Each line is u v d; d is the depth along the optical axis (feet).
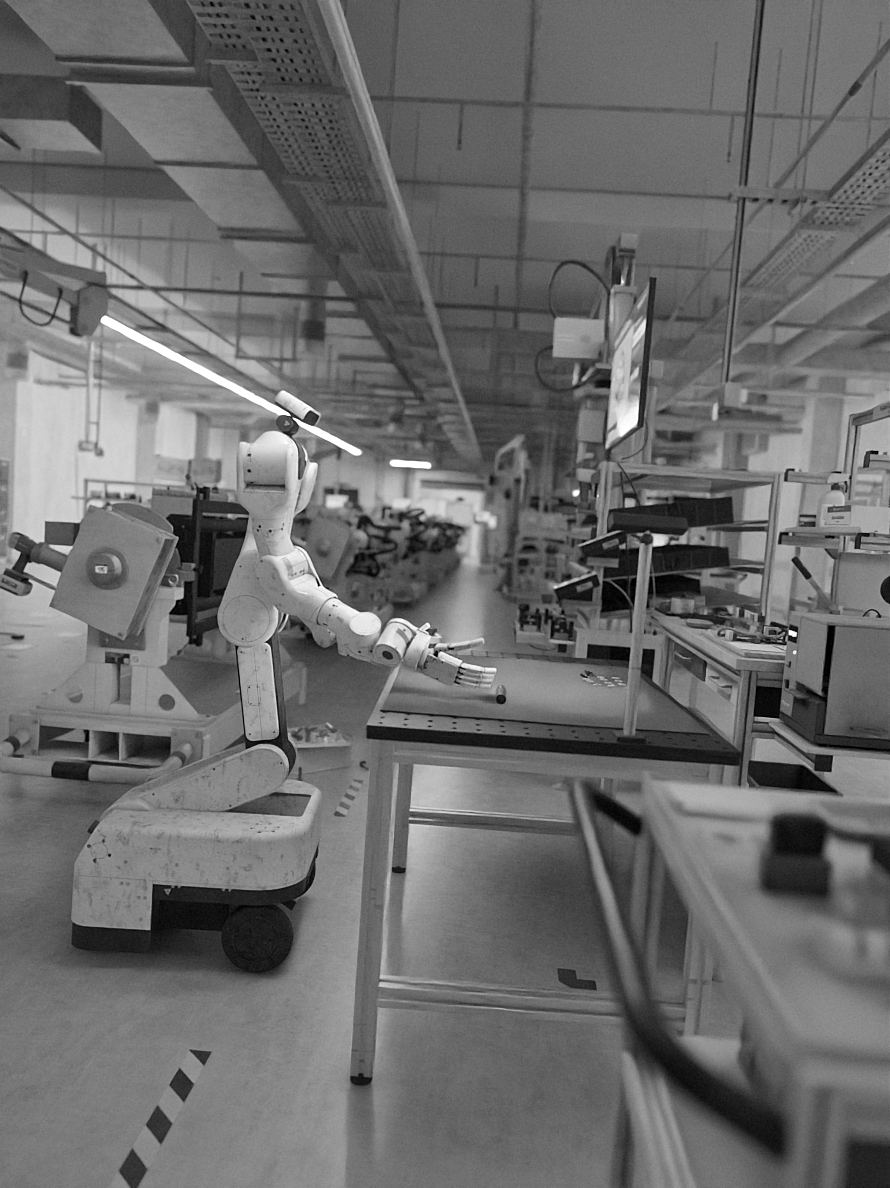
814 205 17.430
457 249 34.862
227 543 14.771
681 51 19.664
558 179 27.259
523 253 30.457
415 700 6.842
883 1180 2.812
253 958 7.598
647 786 3.577
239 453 7.160
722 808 3.243
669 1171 2.987
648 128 23.455
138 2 15.195
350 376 67.861
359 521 27.733
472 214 28.247
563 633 14.145
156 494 15.378
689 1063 1.767
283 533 7.399
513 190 28.112
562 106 19.465
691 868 2.724
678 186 27.136
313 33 12.542
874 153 14.988
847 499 11.366
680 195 27.829
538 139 24.583
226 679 16.066
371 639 7.120
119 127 25.766
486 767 6.014
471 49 20.201
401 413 62.616
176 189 28.771
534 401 47.825
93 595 11.950
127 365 68.307
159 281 43.184
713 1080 1.757
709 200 27.764
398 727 5.964
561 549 22.293
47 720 12.261
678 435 89.490
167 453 77.612
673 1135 3.102
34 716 12.237
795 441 55.550
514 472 57.593
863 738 6.893
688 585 15.279
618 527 5.886
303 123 15.399
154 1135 5.570
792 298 23.411
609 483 13.346
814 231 18.439
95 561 11.704
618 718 6.711
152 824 7.519
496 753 6.005
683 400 50.933
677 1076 1.762
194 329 50.074
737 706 7.949
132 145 26.996
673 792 3.488
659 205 27.869
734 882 2.617
